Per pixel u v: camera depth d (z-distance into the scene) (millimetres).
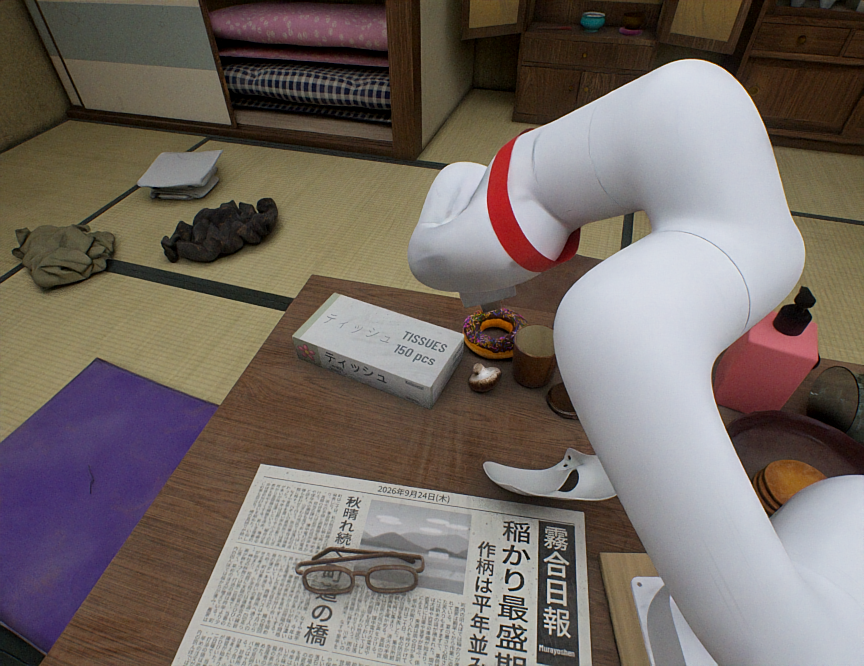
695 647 431
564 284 1344
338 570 524
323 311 806
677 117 271
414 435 694
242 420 719
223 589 549
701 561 254
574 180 333
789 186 1808
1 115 2180
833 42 1752
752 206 274
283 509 615
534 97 2171
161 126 2316
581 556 566
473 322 807
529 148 366
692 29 1783
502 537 584
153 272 1530
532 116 2225
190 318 1375
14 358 1282
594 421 273
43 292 1474
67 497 946
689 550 257
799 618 241
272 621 525
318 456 674
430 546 578
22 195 1906
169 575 566
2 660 794
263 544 584
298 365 792
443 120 2251
